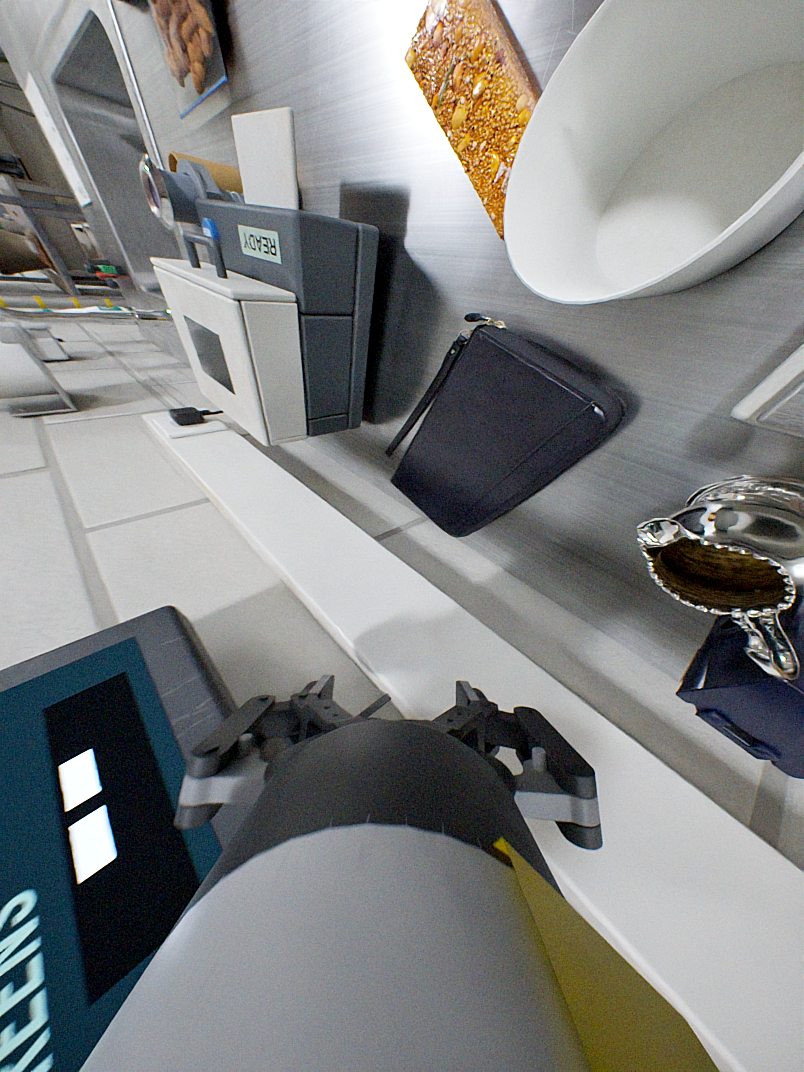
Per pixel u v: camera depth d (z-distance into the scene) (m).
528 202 0.143
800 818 0.219
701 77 0.123
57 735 0.158
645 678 0.290
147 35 0.348
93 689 0.175
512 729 0.150
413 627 0.257
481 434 0.270
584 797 0.102
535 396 0.220
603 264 0.178
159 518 0.401
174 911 0.119
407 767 0.072
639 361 0.191
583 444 0.215
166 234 0.814
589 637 0.319
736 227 0.101
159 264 0.304
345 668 0.272
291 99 0.265
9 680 0.176
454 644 0.249
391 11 0.190
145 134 0.448
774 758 0.159
